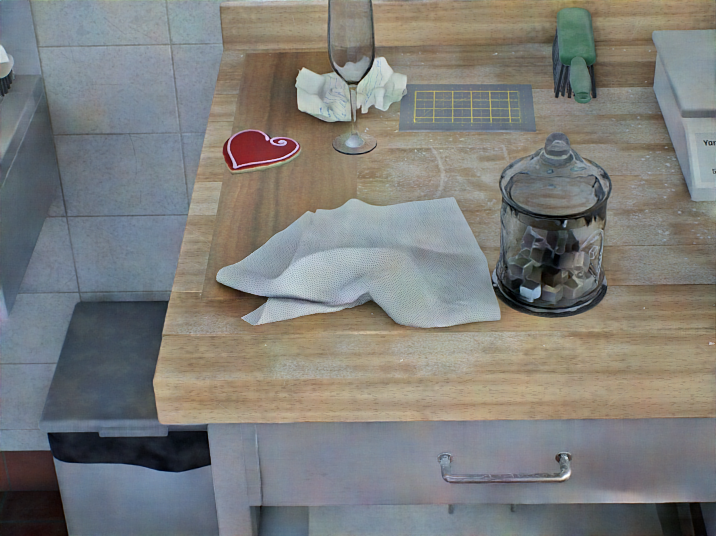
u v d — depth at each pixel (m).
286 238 1.634
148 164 2.220
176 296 1.562
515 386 1.436
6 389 2.483
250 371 1.448
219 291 1.562
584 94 1.790
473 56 2.039
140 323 2.237
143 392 2.094
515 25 2.050
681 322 1.496
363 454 1.528
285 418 1.465
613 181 1.739
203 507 2.142
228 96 1.957
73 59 2.119
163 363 1.463
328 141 1.837
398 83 1.939
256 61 2.039
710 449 1.516
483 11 2.039
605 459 1.527
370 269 1.542
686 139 1.706
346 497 1.564
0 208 1.896
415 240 1.637
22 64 2.112
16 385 2.478
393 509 2.036
